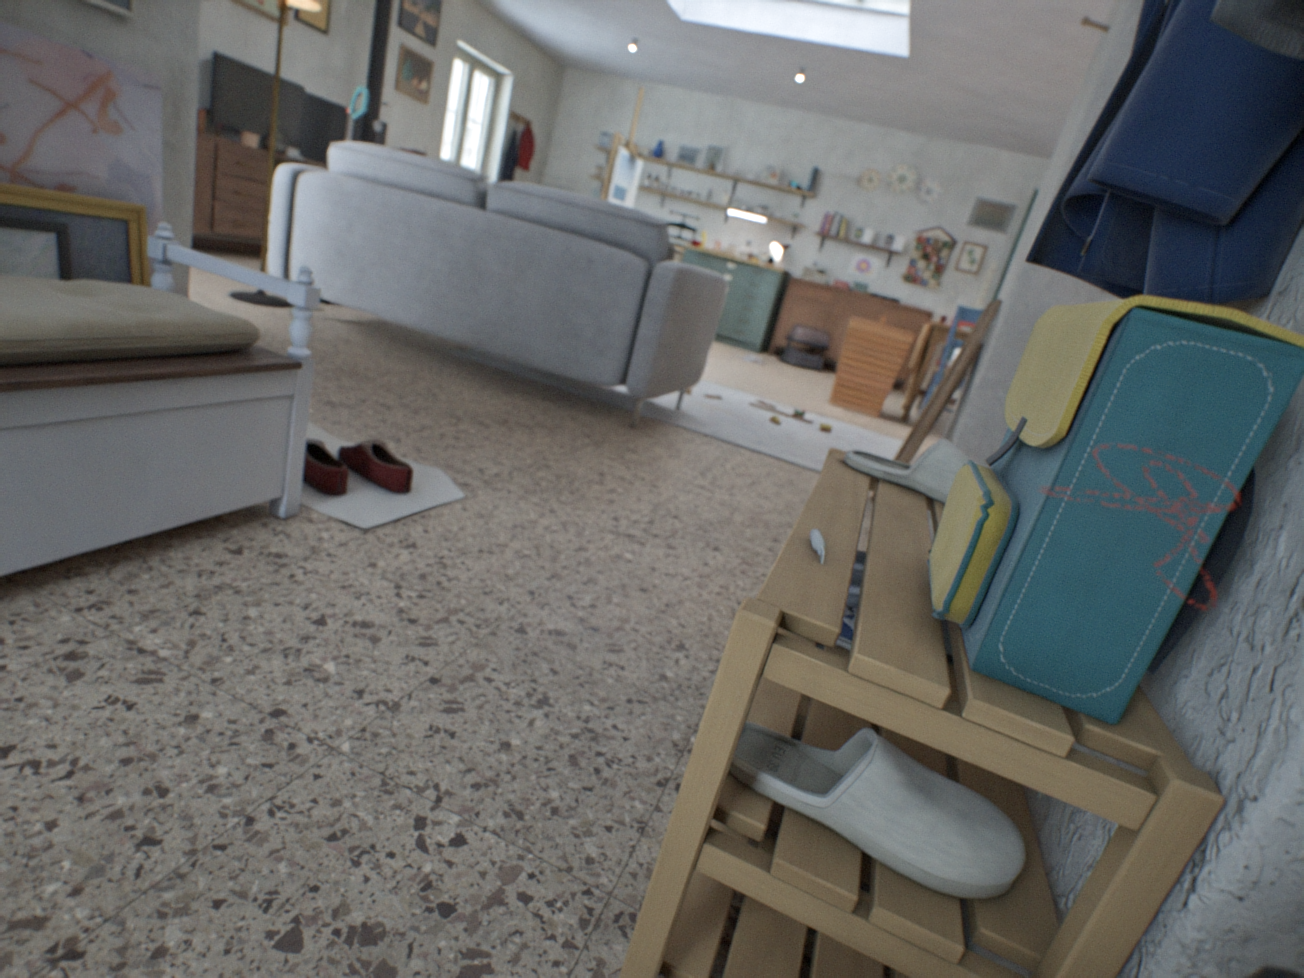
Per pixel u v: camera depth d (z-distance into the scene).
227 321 1.250
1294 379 0.426
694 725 1.151
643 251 2.837
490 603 1.354
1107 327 0.451
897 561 0.729
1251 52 0.566
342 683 1.037
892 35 5.179
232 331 1.257
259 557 1.305
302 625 1.144
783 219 7.818
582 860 0.847
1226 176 0.584
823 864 0.576
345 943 0.687
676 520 2.047
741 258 7.354
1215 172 0.587
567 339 2.863
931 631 0.581
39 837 0.711
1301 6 0.452
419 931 0.716
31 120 1.292
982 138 6.765
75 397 1.007
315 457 1.768
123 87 1.418
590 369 2.867
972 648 0.544
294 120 5.083
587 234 2.880
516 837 0.855
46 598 1.053
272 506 1.470
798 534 0.732
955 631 0.604
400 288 3.073
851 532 0.784
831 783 0.652
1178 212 0.643
